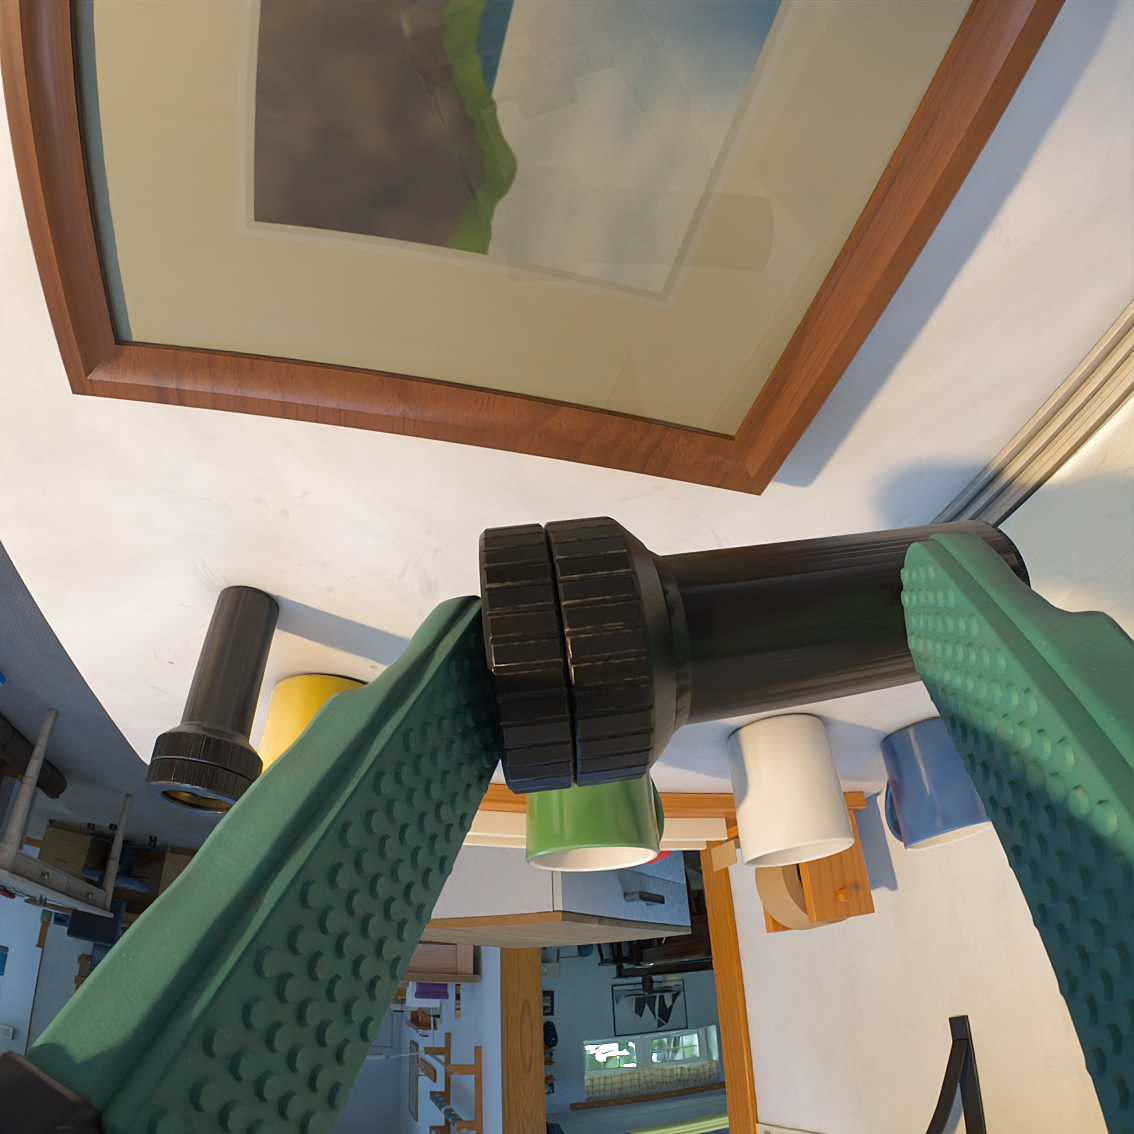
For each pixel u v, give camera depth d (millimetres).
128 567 268
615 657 89
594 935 1432
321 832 57
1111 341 175
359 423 186
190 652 332
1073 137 125
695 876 5265
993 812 61
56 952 3834
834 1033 591
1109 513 214
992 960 441
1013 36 95
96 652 334
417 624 311
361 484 233
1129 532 225
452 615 102
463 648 95
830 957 642
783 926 569
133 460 215
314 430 211
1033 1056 361
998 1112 364
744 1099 674
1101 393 182
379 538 258
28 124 102
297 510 242
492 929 1218
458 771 86
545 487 238
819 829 362
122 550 258
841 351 169
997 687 60
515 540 100
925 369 195
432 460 225
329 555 266
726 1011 778
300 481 230
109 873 2824
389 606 298
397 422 186
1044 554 236
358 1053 52
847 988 599
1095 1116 282
